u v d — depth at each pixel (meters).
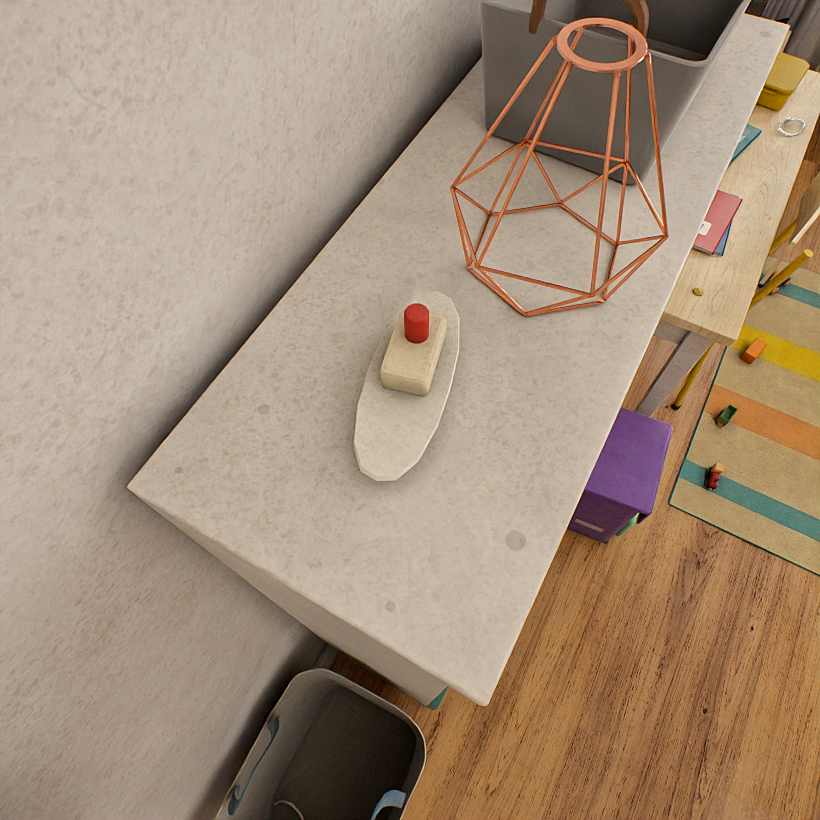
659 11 0.635
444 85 0.663
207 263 0.434
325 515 0.413
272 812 1.420
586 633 1.608
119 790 0.718
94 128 0.307
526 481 0.422
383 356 0.436
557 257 0.521
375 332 0.487
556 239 0.531
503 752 1.479
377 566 0.396
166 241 0.388
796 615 1.620
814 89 1.628
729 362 2.004
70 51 0.279
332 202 0.556
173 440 0.443
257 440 0.442
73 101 0.290
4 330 0.311
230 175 0.415
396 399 0.418
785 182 1.459
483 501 0.416
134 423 0.440
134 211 0.353
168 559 0.576
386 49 0.523
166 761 0.820
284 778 1.456
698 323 1.262
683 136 0.594
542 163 0.579
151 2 0.304
